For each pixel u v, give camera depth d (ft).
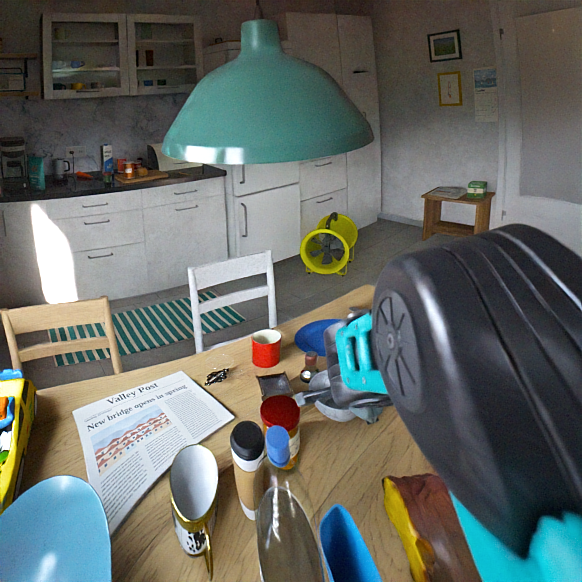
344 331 0.929
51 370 5.236
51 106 9.900
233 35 12.510
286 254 9.685
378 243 10.055
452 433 0.379
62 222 7.876
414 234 10.083
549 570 0.344
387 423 2.026
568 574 0.337
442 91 10.323
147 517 1.699
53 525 1.615
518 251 0.474
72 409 2.286
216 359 2.989
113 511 1.712
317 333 3.202
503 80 8.478
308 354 2.565
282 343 3.148
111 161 9.803
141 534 1.659
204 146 1.682
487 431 0.356
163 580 1.562
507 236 0.523
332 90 1.825
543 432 0.355
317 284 8.291
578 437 0.355
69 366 5.408
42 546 1.598
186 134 1.807
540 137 7.391
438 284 0.462
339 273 8.504
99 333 6.634
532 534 0.356
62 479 1.666
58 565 1.568
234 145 1.614
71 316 3.623
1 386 2.122
